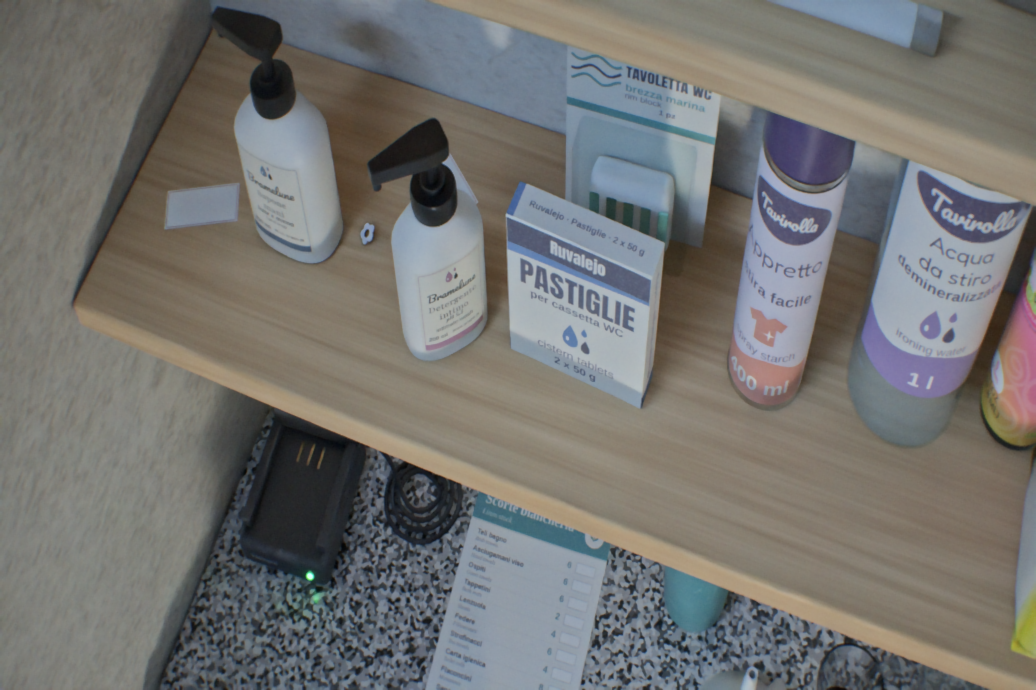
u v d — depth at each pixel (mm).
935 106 520
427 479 1313
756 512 841
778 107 544
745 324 833
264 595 1254
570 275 815
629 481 853
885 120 526
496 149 986
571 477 855
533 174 974
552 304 844
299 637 1234
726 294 922
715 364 894
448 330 877
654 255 787
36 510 934
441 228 815
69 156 885
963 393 881
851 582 817
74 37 858
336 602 1251
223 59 1035
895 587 815
